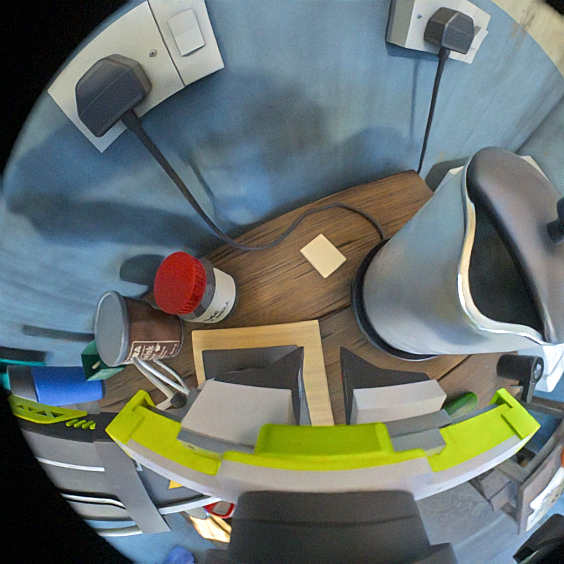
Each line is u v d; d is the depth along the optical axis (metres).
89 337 0.231
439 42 0.067
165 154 0.123
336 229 0.295
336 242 0.290
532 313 0.105
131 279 0.230
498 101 0.197
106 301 0.137
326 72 0.125
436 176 0.446
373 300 0.197
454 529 0.543
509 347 0.073
